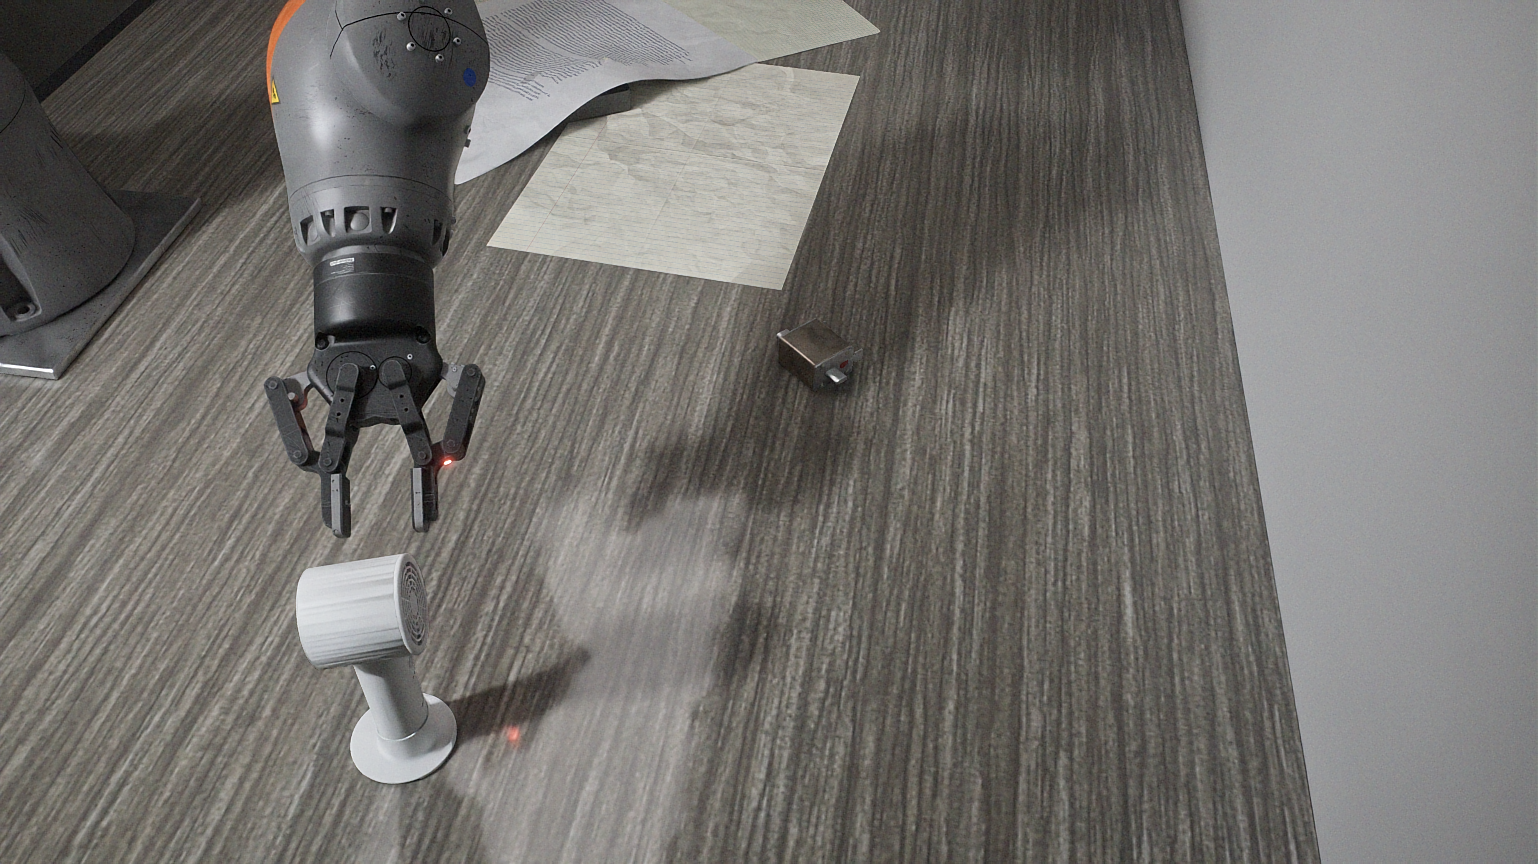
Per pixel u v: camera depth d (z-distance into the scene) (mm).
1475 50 690
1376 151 828
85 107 1416
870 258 1222
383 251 791
